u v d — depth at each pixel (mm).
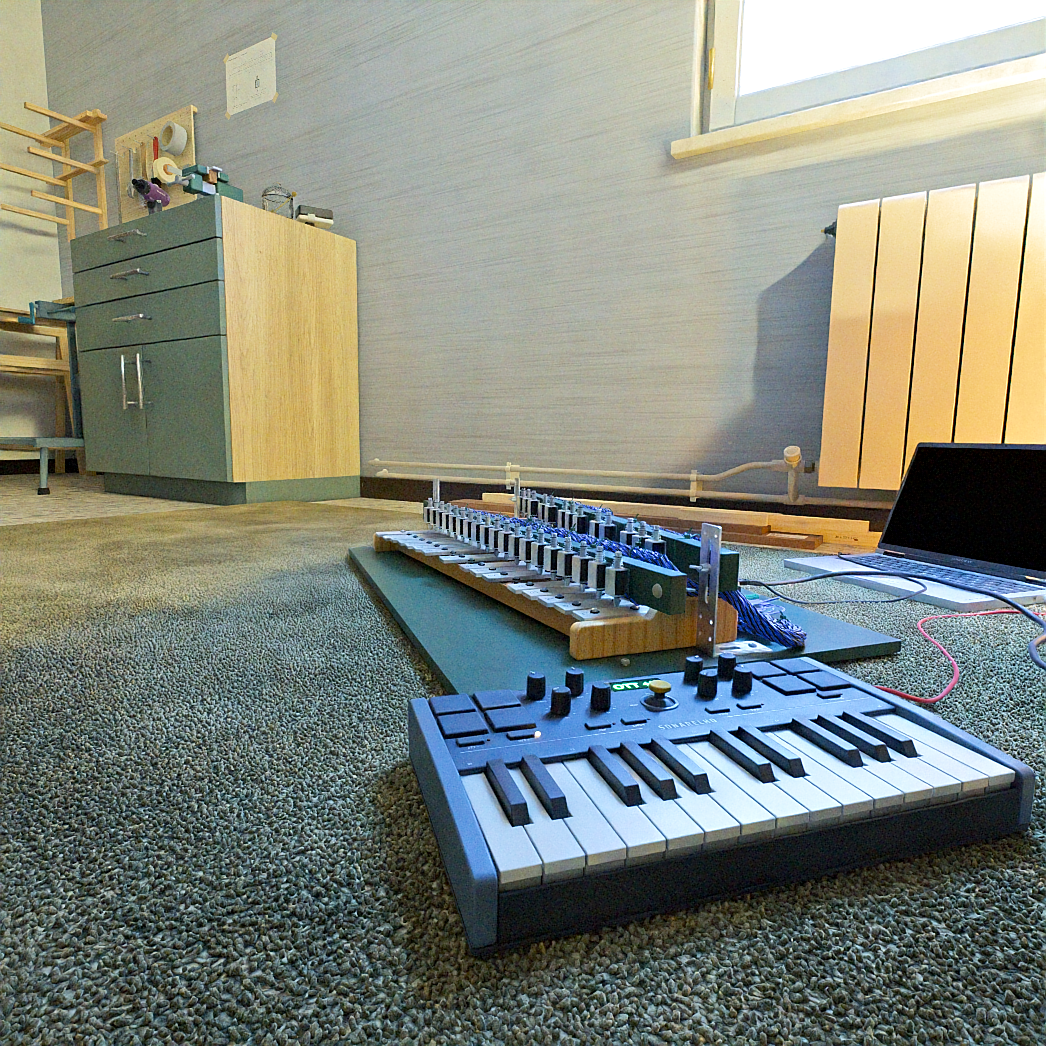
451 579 910
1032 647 679
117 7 2899
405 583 882
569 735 387
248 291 1927
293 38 2334
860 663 637
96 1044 232
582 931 284
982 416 1265
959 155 1344
